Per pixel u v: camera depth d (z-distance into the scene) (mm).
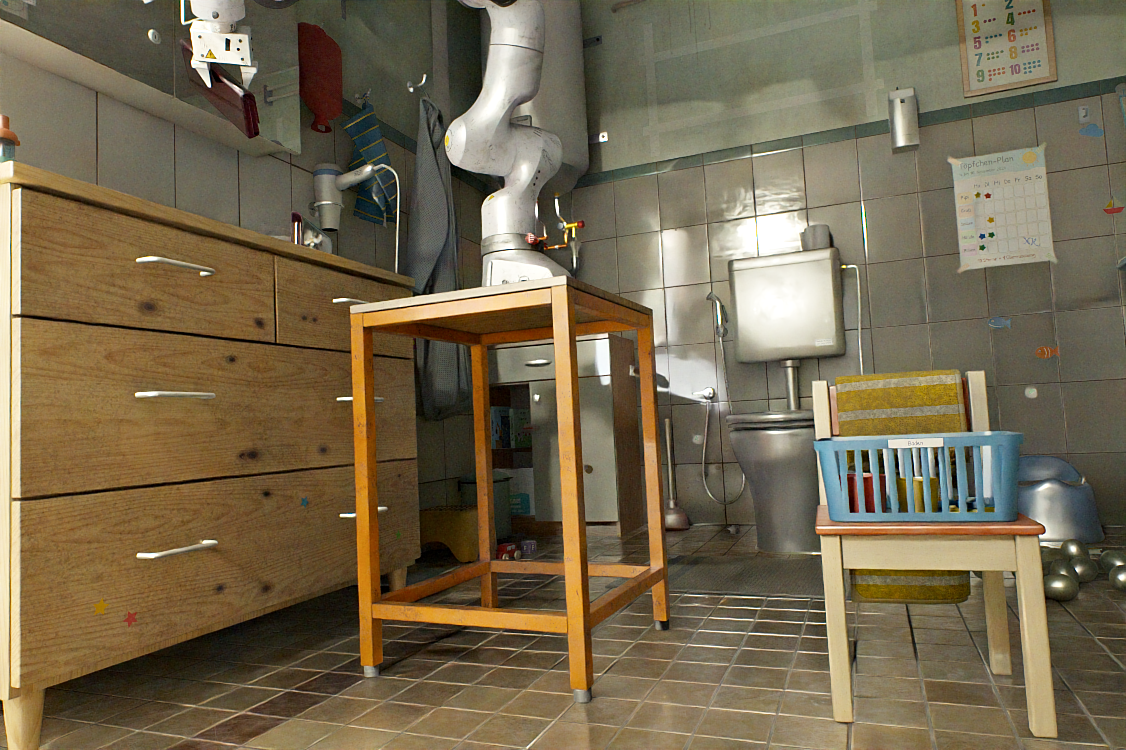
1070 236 2655
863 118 2935
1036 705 983
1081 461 2611
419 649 1523
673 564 2265
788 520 2369
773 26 3084
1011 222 2724
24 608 1039
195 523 1309
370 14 2668
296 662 1480
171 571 1258
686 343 3161
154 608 1224
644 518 3195
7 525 1047
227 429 1389
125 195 1225
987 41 2777
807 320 2839
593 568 1643
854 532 1057
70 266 1134
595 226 3343
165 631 1239
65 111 1599
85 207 1163
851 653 1362
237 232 1441
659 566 1579
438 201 2743
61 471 1100
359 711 1196
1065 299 2652
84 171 1628
